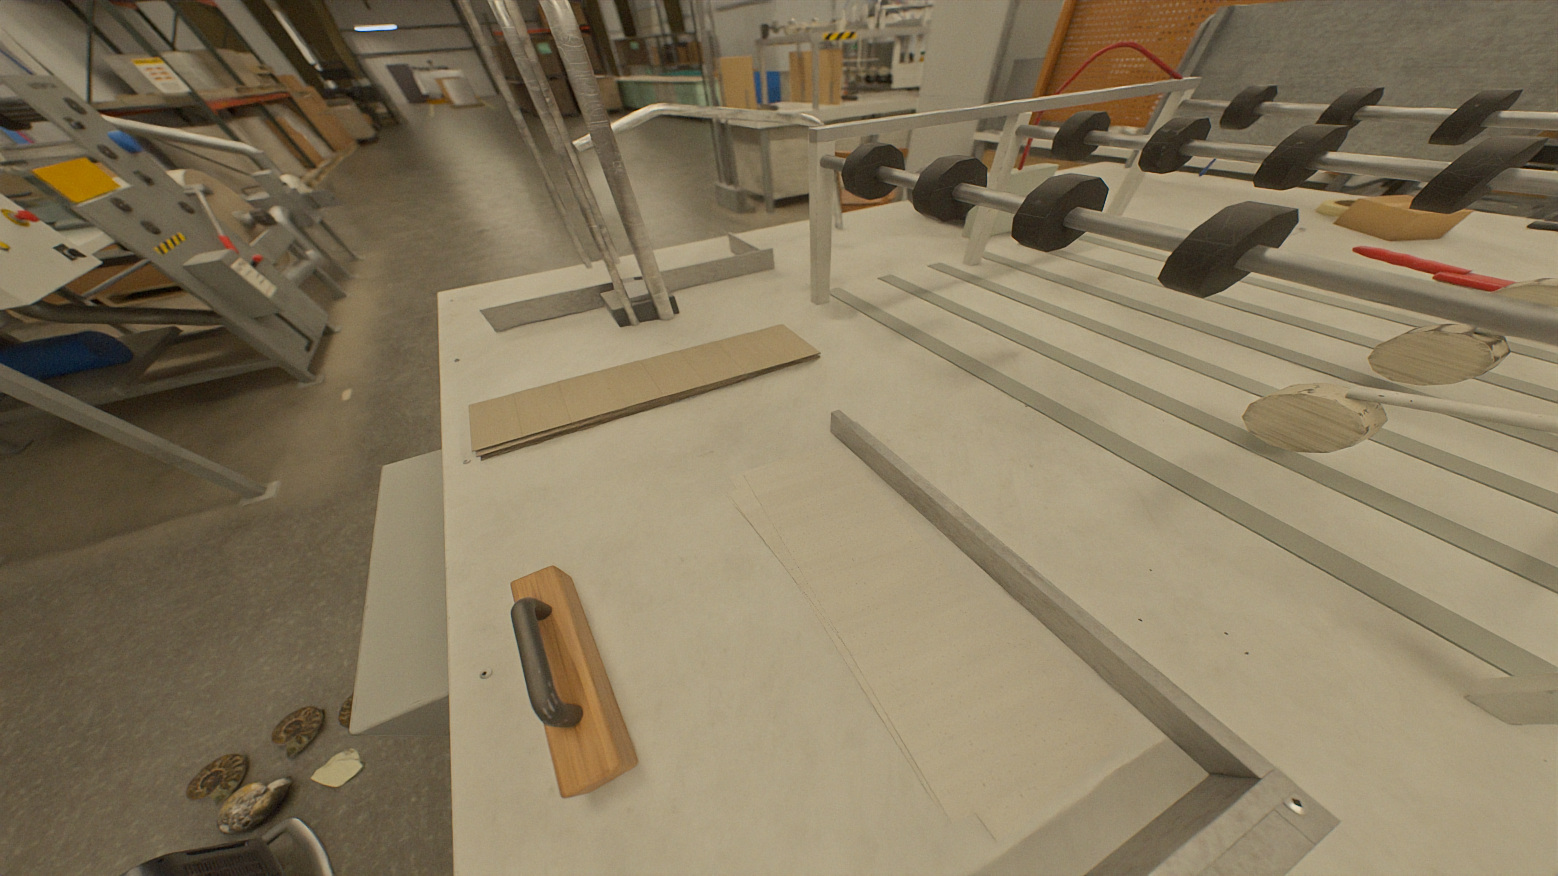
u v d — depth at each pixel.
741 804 0.307
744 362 0.704
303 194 3.410
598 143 0.613
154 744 1.135
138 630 1.378
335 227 4.979
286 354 2.292
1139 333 0.736
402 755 1.085
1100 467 0.520
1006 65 2.659
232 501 1.784
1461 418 0.544
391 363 2.562
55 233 1.356
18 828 1.020
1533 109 0.914
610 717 0.326
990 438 0.568
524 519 0.510
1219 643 0.368
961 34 2.698
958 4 2.631
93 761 1.114
